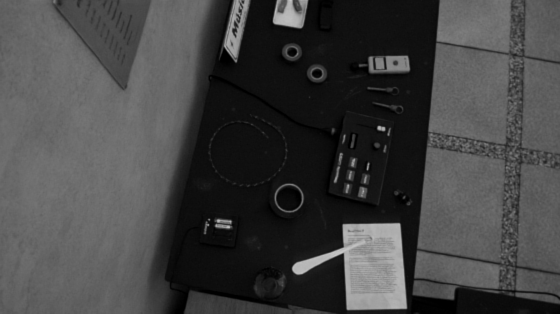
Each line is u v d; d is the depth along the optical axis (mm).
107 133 871
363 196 1280
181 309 1887
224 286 1258
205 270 1270
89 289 908
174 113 1301
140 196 1128
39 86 621
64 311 812
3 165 572
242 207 1317
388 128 1337
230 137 1373
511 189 2099
